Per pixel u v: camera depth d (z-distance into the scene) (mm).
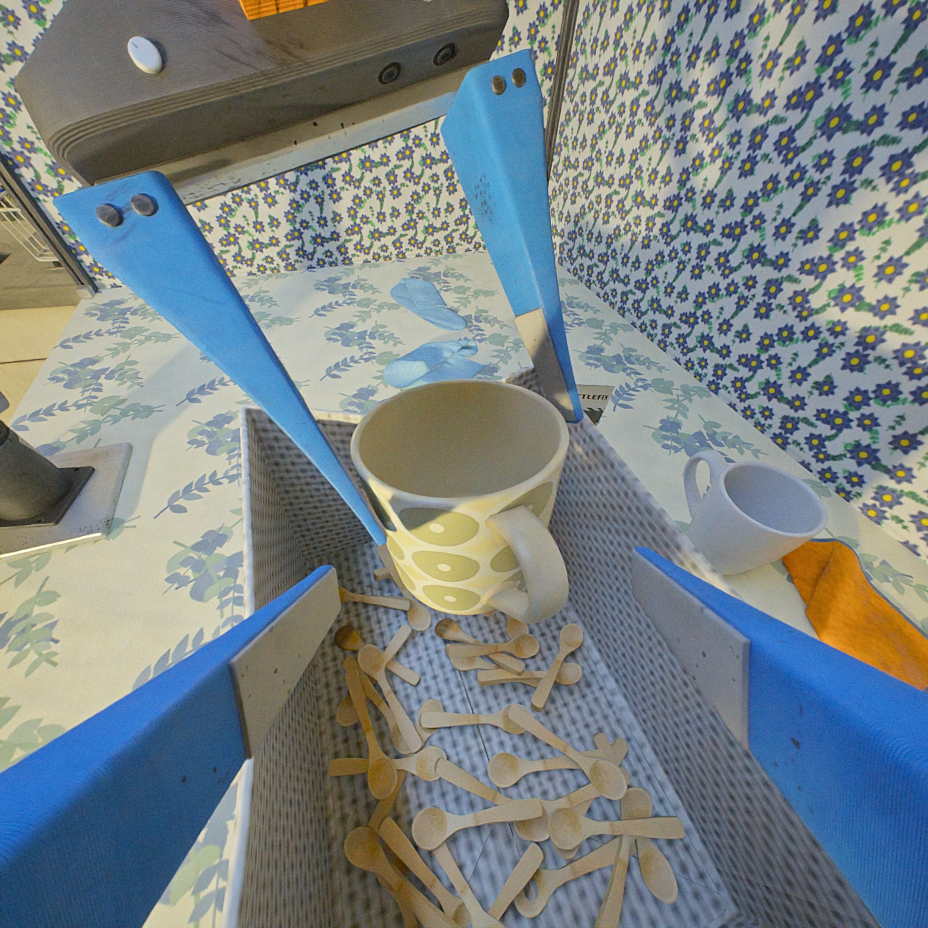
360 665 324
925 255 376
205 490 463
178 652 346
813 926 194
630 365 654
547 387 168
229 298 107
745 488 397
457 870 251
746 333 541
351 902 250
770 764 61
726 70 500
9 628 358
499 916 241
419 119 131
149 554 407
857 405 445
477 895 254
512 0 681
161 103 90
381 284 827
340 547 405
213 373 611
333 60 101
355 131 120
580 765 277
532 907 252
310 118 115
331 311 747
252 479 226
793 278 475
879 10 372
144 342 661
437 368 624
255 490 234
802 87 434
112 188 94
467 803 281
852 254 422
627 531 254
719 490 356
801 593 394
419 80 123
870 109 391
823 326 458
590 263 813
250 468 225
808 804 55
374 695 313
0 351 933
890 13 366
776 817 200
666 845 270
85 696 324
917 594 401
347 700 318
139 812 51
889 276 400
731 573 393
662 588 92
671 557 215
